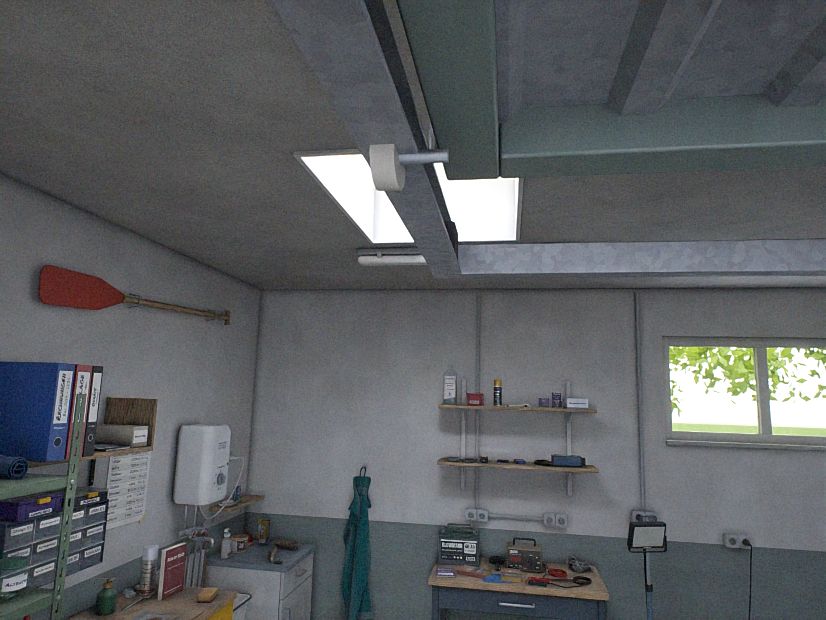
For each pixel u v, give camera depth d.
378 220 2.681
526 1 0.314
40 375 1.855
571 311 3.655
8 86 1.392
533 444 3.565
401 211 0.495
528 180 1.890
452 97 0.343
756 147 0.399
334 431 3.795
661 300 3.571
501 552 3.496
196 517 3.207
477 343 3.704
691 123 0.407
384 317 3.861
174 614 2.325
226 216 2.373
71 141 1.693
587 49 0.356
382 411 3.761
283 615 3.181
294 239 2.695
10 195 2.005
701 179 1.839
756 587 3.234
